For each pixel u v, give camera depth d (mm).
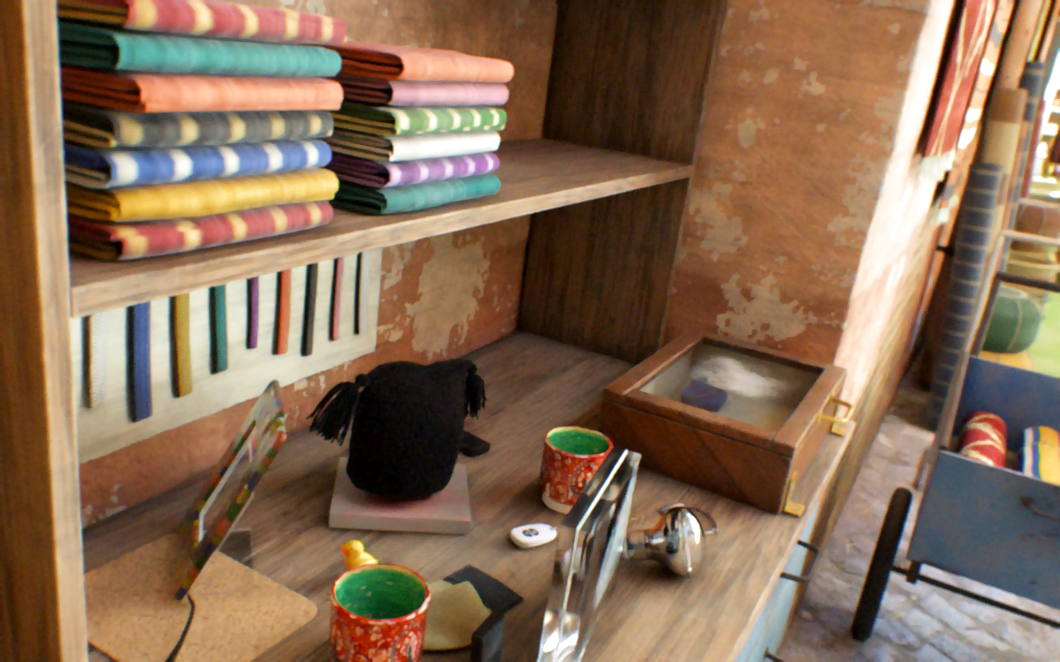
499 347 1649
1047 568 1751
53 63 481
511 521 1066
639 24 1496
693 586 982
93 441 920
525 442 1278
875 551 2044
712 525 1112
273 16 635
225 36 608
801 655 2142
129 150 583
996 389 2454
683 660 860
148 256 603
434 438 1006
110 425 934
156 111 566
